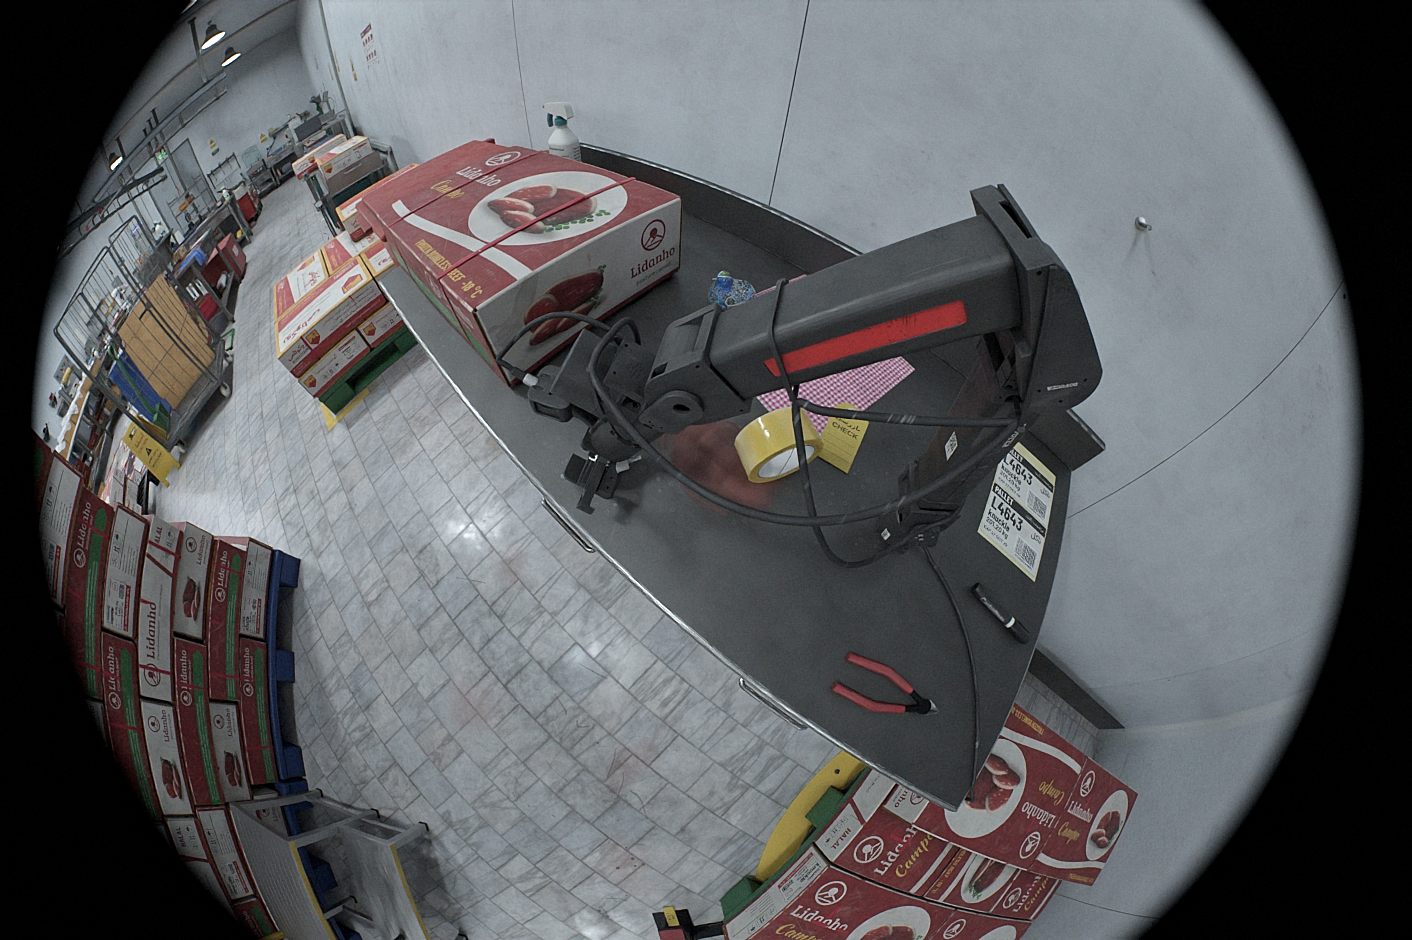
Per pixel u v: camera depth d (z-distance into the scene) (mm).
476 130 1178
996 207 138
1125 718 668
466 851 645
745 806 858
